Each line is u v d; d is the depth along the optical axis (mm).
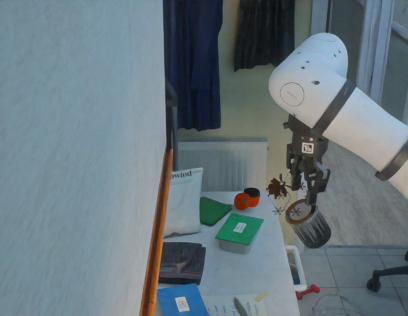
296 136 1203
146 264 780
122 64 548
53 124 299
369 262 3349
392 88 4717
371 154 994
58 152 310
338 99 979
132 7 622
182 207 1968
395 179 993
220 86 3005
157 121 954
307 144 1192
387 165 988
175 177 1928
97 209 423
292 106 1011
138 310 687
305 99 992
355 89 1000
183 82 2900
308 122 1018
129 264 604
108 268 472
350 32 6086
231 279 1802
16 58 240
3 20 225
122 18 547
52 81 297
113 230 497
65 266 326
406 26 4390
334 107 980
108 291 472
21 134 247
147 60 786
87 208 387
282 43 2790
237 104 3046
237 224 1991
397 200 4015
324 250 3458
